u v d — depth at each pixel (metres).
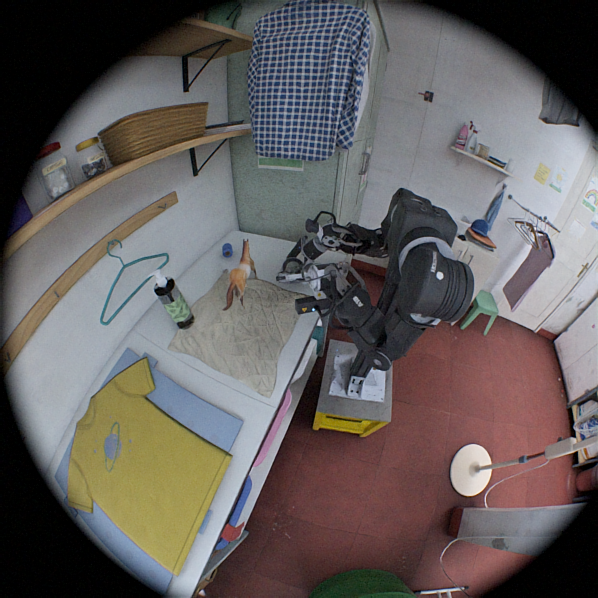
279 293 0.732
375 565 0.631
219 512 0.304
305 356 1.038
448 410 1.295
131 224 0.458
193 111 0.329
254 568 0.582
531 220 1.088
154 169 0.461
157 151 0.299
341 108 0.398
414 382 1.438
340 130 0.451
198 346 0.571
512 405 1.288
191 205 0.691
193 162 0.594
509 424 1.183
